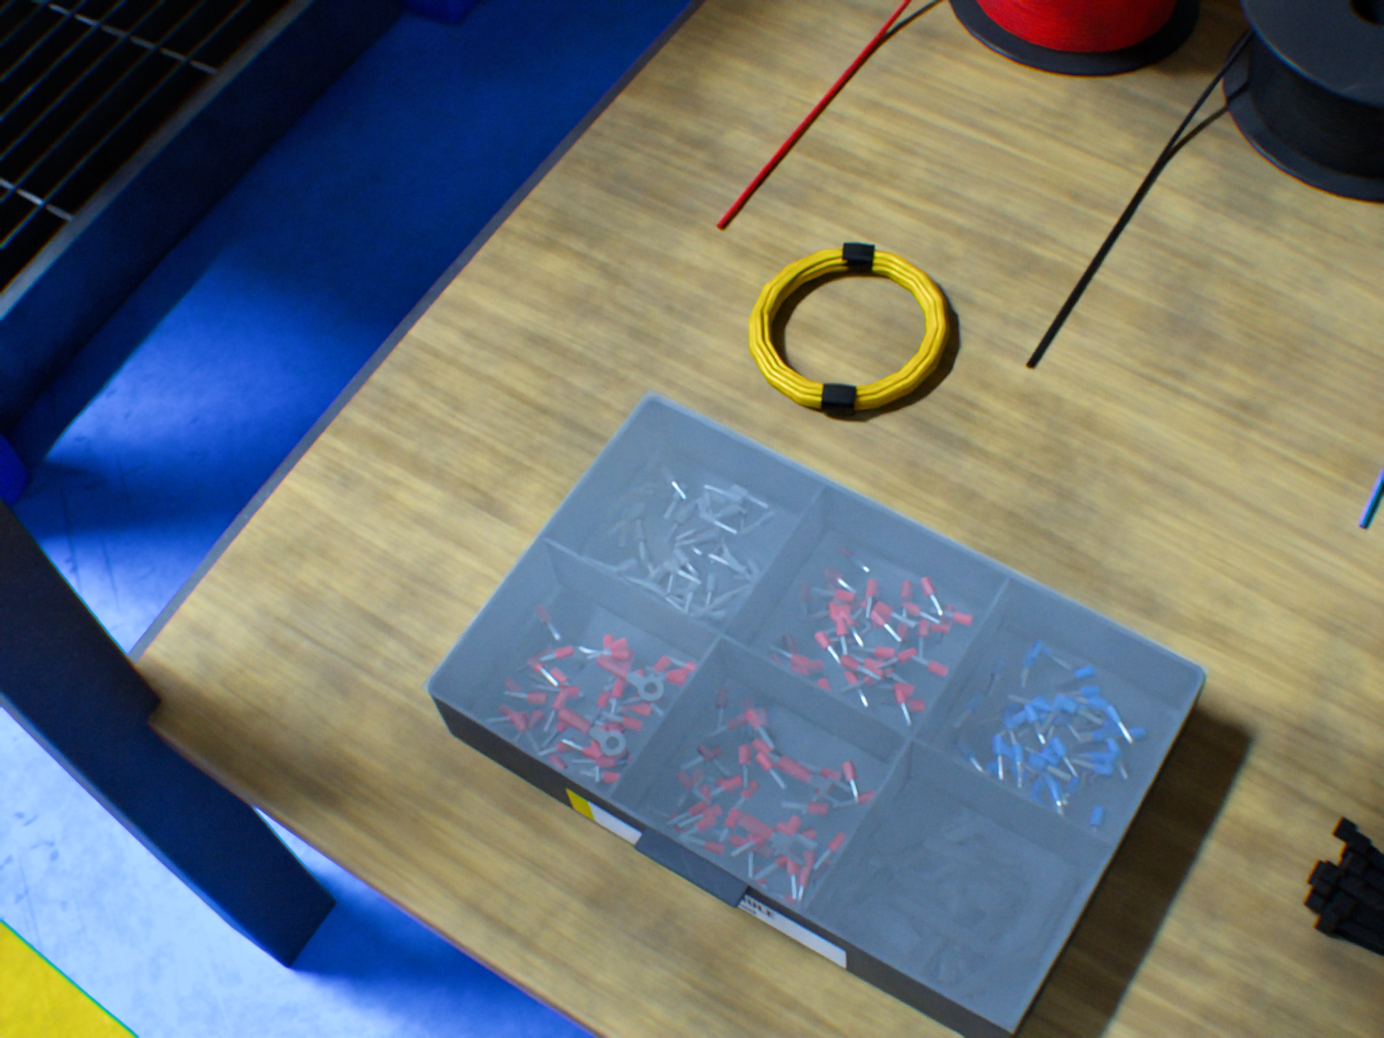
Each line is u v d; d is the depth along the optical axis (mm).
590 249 640
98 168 927
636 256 637
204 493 866
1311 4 609
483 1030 706
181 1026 715
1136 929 486
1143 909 489
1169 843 500
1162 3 666
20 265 904
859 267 618
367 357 903
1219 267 613
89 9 1003
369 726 543
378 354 648
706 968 492
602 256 638
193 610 571
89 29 1012
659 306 623
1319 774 506
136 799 563
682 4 1032
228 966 729
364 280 933
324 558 578
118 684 527
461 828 522
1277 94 628
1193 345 595
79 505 869
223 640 564
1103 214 630
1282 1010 468
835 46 689
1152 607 542
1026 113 661
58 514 867
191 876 618
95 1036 713
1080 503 565
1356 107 600
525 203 656
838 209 641
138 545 852
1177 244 620
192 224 965
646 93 683
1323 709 517
